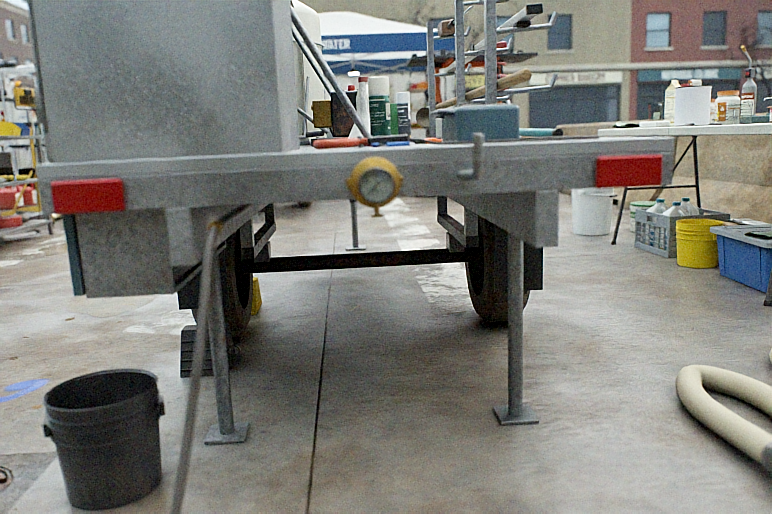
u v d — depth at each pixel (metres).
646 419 1.593
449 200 7.160
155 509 1.286
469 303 2.768
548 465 1.395
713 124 2.899
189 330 2.063
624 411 1.644
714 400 1.539
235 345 2.111
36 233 5.816
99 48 1.191
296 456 1.484
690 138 4.986
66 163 1.219
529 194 1.331
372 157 1.217
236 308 2.252
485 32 1.842
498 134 1.436
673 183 5.162
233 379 1.989
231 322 2.261
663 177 1.294
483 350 2.160
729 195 4.368
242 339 2.393
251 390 1.894
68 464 1.270
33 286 3.497
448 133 1.552
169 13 1.187
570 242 4.164
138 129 1.224
